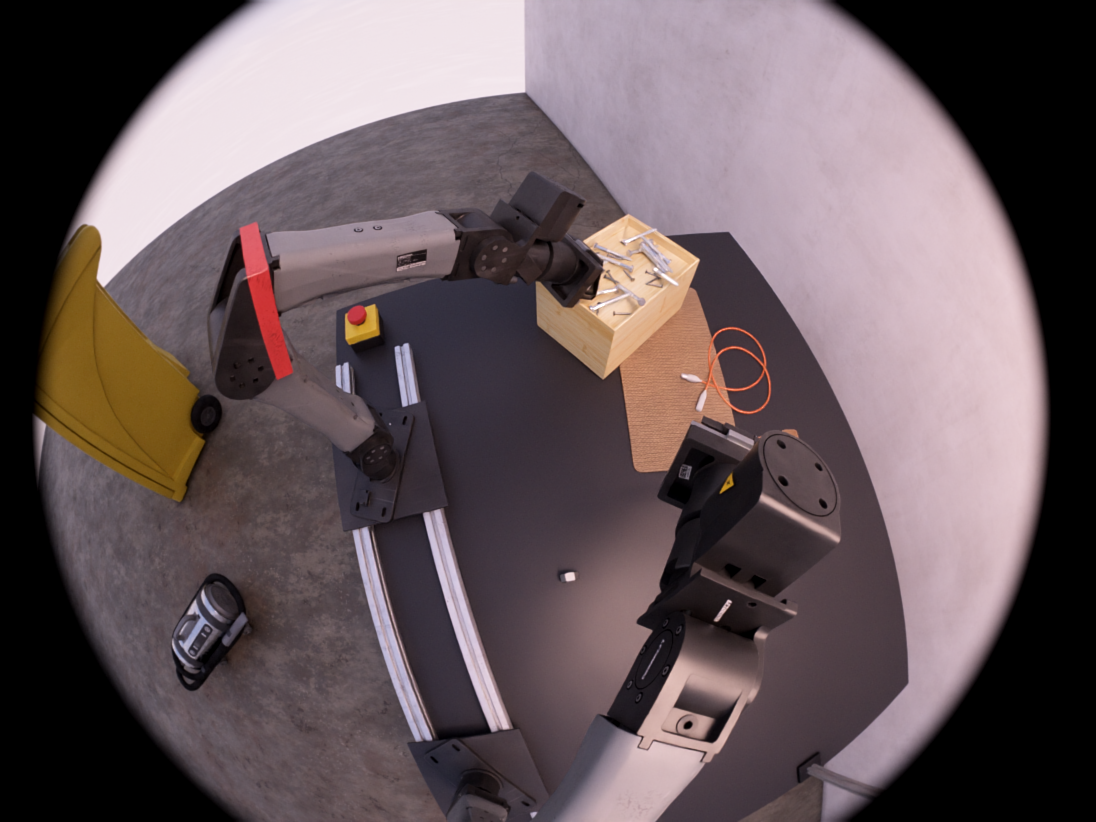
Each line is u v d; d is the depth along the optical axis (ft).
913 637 1.854
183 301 6.043
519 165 7.308
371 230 0.919
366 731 3.209
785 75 1.917
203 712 2.749
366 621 3.842
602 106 5.639
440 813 2.715
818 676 1.546
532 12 6.148
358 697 3.411
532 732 1.530
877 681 1.425
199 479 4.410
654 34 3.186
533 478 2.099
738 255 2.868
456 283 2.647
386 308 2.563
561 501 2.051
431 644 1.724
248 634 3.558
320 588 3.959
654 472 2.116
